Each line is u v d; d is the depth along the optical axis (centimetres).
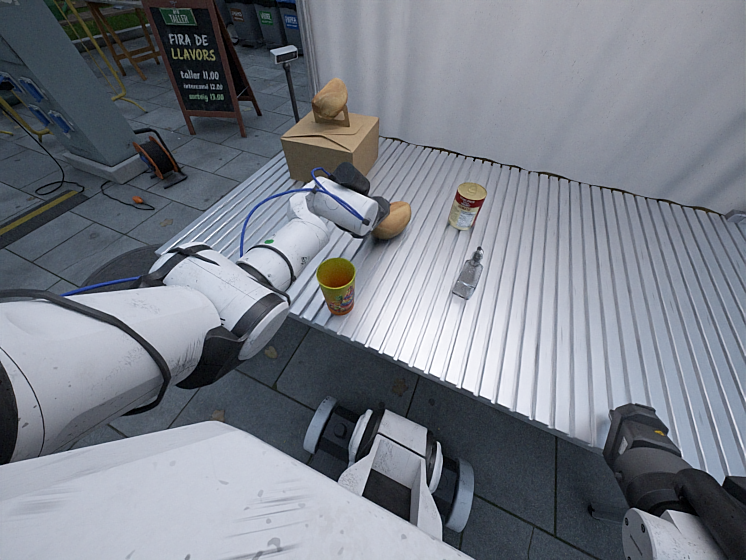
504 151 98.3
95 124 186.9
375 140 94.6
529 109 86.1
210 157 235.4
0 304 13.8
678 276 69.7
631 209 86.1
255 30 423.4
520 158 98.6
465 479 85.4
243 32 423.5
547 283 67.8
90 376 14.3
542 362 55.5
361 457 54.7
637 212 86.6
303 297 64.5
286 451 105.3
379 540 5.1
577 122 84.4
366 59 94.9
